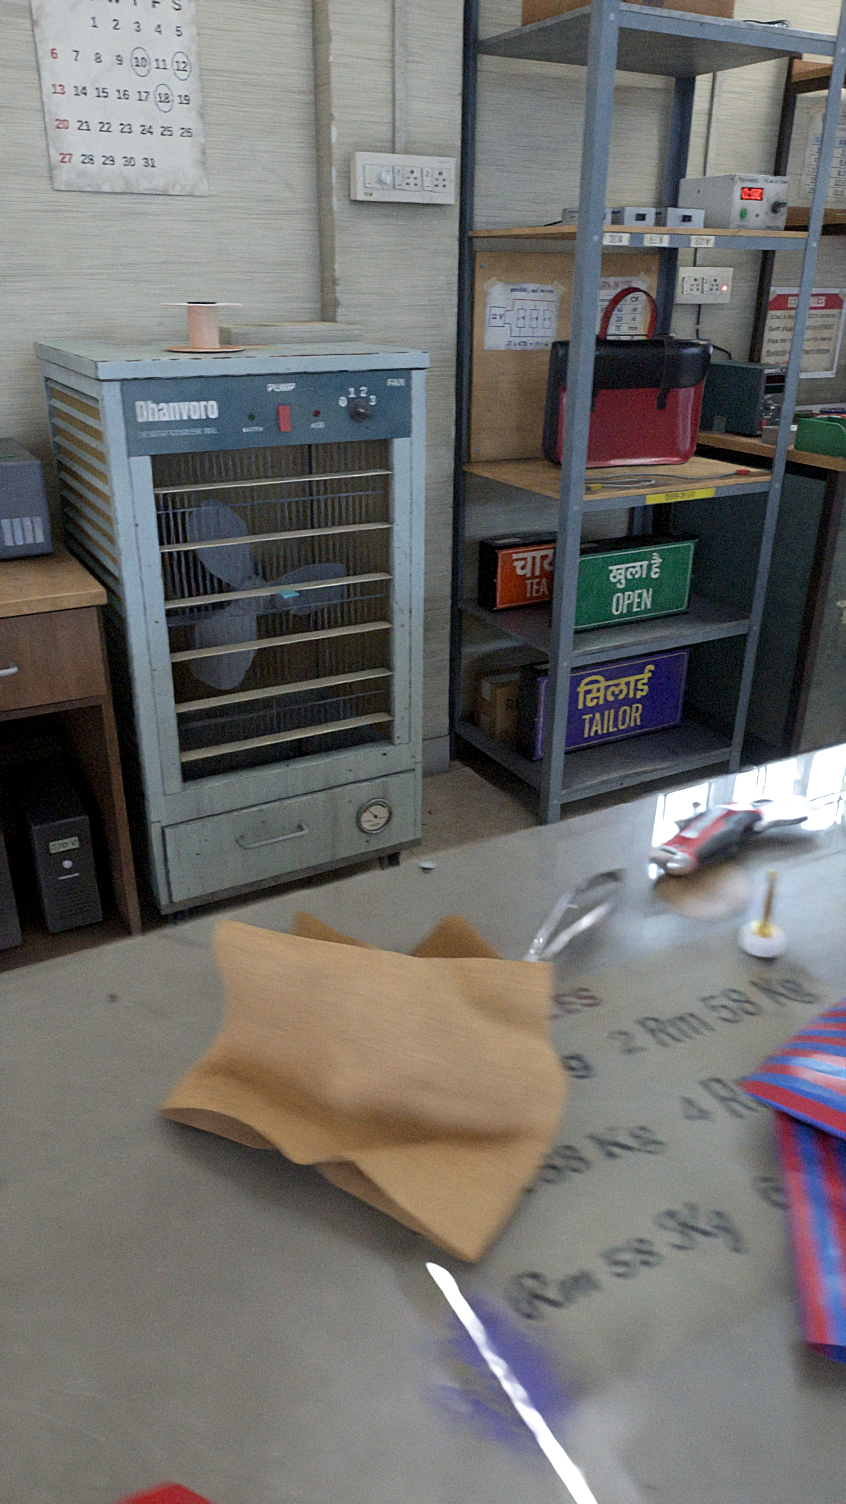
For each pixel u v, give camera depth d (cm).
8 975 59.5
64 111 190.3
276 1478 34.8
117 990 58.3
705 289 268.5
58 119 190.3
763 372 255.9
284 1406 37.0
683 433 254.9
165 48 194.3
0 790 232.8
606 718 268.4
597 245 197.8
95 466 173.4
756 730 278.5
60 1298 40.8
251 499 225.0
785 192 220.1
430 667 267.1
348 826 211.6
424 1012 46.8
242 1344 39.1
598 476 236.6
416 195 215.8
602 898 67.3
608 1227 44.0
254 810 199.3
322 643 242.1
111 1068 52.6
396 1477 34.9
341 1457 35.4
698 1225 44.2
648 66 232.1
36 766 207.8
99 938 195.5
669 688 275.5
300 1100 49.7
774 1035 55.3
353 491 211.2
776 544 259.8
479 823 253.8
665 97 247.6
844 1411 37.0
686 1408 37.1
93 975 59.5
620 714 270.3
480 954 56.6
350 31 201.5
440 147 218.3
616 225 198.5
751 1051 54.1
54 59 186.7
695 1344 39.3
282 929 63.8
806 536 251.1
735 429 267.2
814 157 274.7
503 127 231.4
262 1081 50.6
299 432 176.3
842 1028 51.2
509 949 62.1
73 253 200.0
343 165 210.3
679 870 67.7
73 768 220.6
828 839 74.6
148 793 188.0
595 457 249.7
